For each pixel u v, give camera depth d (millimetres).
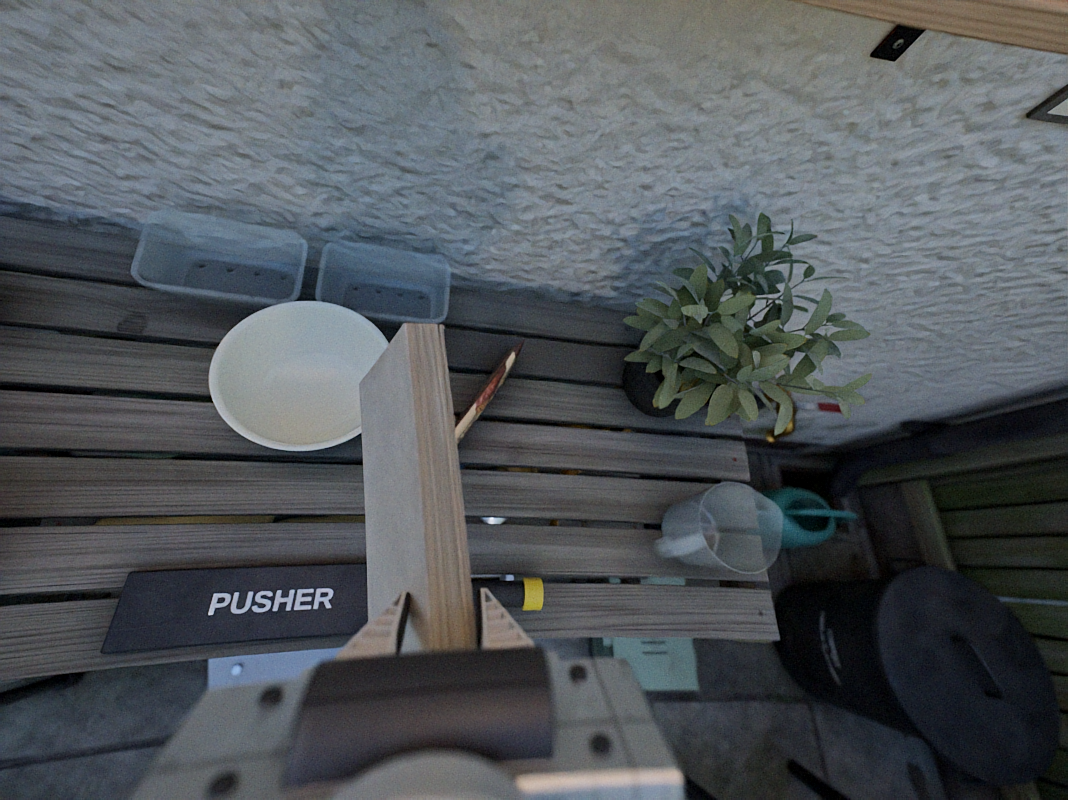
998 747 1164
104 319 587
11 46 469
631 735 160
